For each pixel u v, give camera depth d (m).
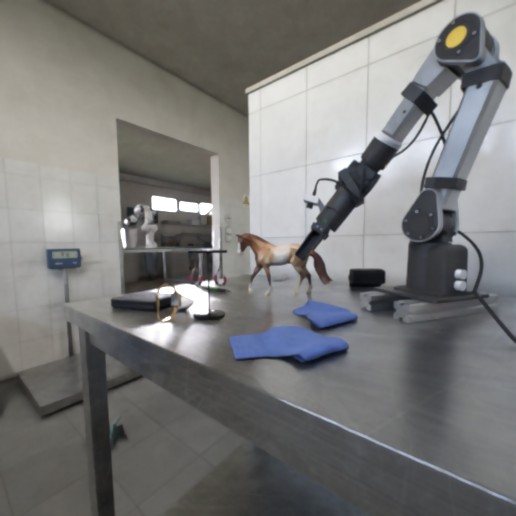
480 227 0.639
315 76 0.873
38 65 1.972
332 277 0.886
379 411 0.200
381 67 0.748
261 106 1.018
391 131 0.510
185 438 1.316
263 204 1.046
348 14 2.128
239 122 3.696
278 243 1.014
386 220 0.769
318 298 0.604
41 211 2.026
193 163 6.041
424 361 0.282
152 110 2.687
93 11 2.075
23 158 1.930
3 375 1.900
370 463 0.174
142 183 7.227
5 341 1.900
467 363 0.277
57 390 1.619
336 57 0.825
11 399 1.665
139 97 2.577
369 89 0.772
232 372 0.263
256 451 0.953
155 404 1.597
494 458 0.156
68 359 2.055
